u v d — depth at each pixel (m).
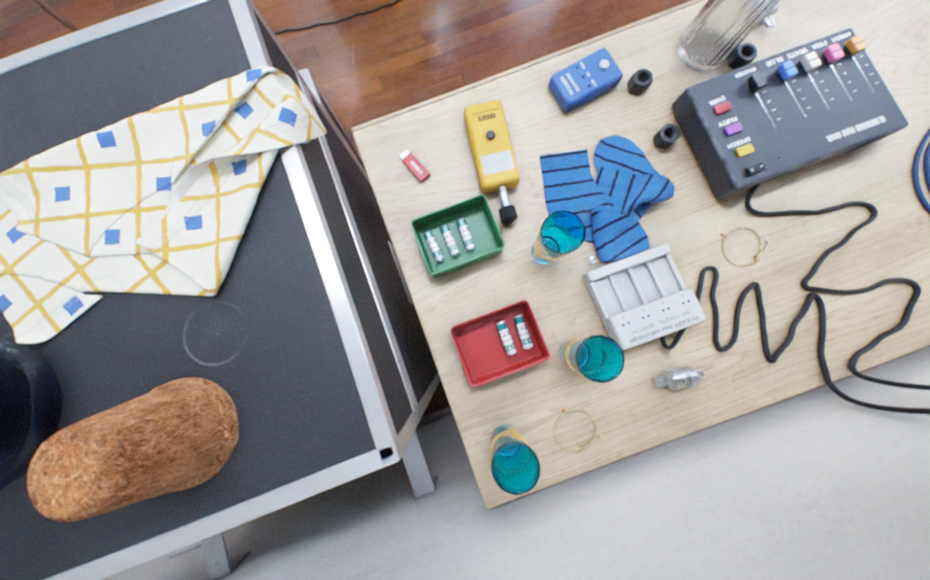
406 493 0.632
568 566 0.329
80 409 0.307
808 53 0.467
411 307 0.727
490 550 0.392
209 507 0.293
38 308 0.317
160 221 0.316
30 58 0.352
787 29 0.518
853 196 0.483
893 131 0.452
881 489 0.291
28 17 1.449
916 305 0.462
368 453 0.293
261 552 0.625
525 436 0.454
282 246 0.321
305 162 0.345
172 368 0.309
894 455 0.320
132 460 0.225
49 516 0.212
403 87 1.360
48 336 0.313
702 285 0.467
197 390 0.292
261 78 0.337
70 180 0.329
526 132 0.510
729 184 0.456
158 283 0.317
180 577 0.656
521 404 0.459
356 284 0.366
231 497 0.294
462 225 0.475
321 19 1.408
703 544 0.300
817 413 0.425
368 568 0.448
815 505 0.299
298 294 0.315
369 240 0.536
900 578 0.221
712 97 0.463
